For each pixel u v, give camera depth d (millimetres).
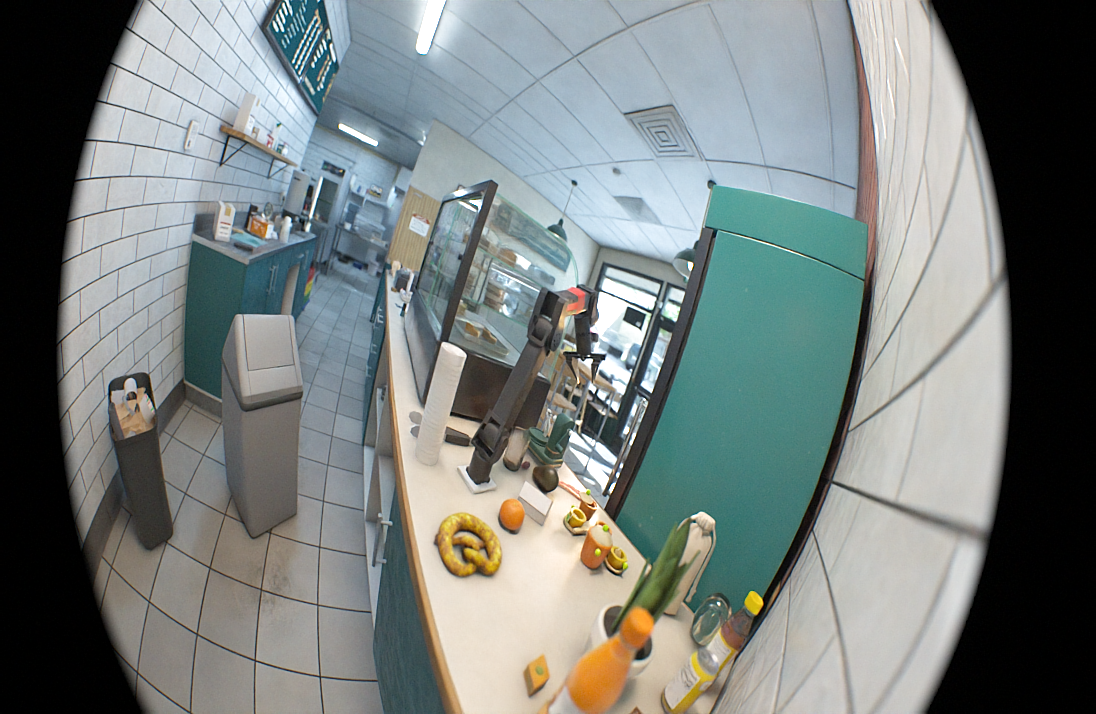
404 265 3939
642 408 1006
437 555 475
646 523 844
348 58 2592
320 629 745
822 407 468
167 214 436
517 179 4968
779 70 822
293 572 849
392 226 8425
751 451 623
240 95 766
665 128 1958
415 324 1254
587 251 6226
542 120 2894
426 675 349
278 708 350
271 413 853
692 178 2336
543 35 1684
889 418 142
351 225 5167
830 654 82
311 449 1544
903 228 133
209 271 861
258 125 1143
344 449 1775
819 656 99
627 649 239
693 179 2338
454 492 662
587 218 5218
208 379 964
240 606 509
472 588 450
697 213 2814
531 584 523
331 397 2149
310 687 518
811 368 512
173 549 327
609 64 1681
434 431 680
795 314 571
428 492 611
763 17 651
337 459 1651
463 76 2603
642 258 5323
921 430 60
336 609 876
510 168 4780
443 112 3643
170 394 661
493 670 327
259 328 812
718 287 800
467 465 771
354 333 3558
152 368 464
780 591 413
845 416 445
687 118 1713
